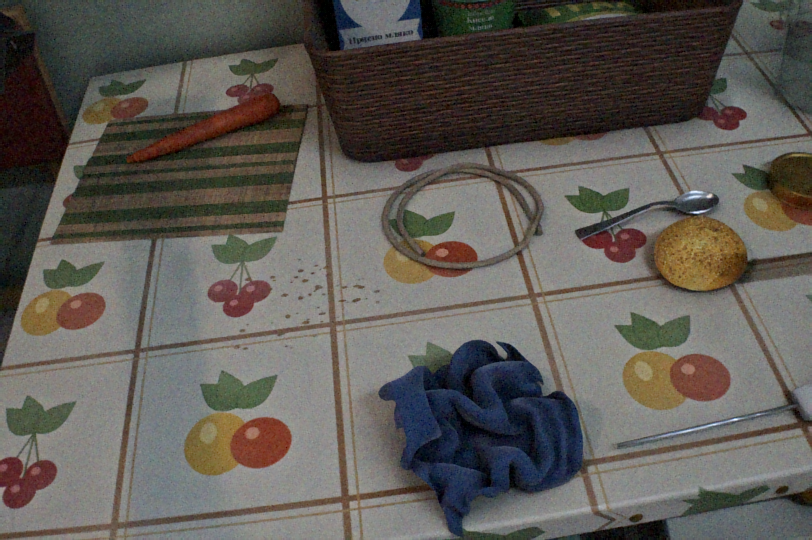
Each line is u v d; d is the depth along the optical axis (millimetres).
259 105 868
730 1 756
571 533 554
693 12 722
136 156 846
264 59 990
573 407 558
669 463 555
